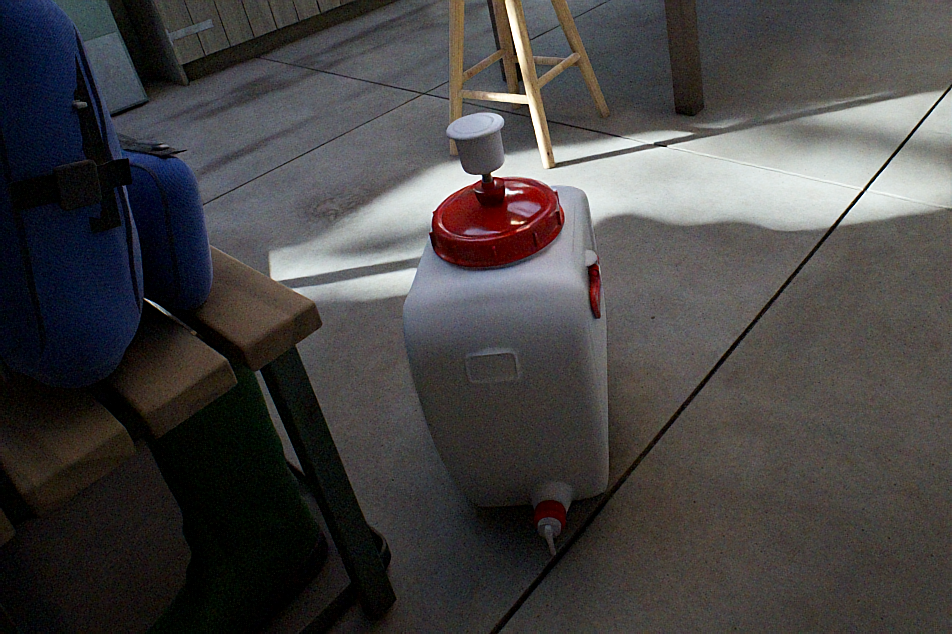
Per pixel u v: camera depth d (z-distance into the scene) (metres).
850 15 2.415
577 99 2.128
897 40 2.177
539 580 0.893
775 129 1.800
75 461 0.533
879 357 1.118
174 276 0.641
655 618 0.829
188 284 0.647
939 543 0.858
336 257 1.575
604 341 1.034
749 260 1.368
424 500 1.009
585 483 0.940
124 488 1.093
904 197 1.475
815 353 1.144
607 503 0.965
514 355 0.835
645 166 1.731
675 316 1.262
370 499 1.022
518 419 0.870
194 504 0.808
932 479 0.930
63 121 0.533
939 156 1.589
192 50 2.715
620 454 1.029
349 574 0.855
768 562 0.867
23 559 1.008
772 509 0.925
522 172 1.790
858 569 0.845
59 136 0.532
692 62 1.873
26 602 0.950
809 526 0.899
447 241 0.877
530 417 0.868
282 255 1.612
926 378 1.071
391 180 1.850
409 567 0.925
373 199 1.777
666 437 1.044
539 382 0.846
